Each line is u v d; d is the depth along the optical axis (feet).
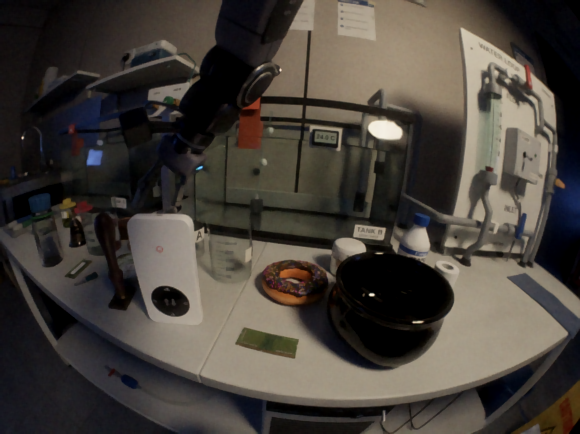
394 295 0.958
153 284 0.696
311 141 1.425
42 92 2.205
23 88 2.592
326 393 0.541
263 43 0.439
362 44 1.966
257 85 0.589
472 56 0.967
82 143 1.844
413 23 1.701
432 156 2.252
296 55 2.141
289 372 0.624
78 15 1.935
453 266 0.883
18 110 2.763
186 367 0.586
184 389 1.911
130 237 0.628
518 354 0.454
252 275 1.204
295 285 0.963
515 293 0.912
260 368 0.632
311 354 0.705
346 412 1.068
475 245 1.282
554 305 0.611
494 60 0.900
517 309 0.753
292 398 0.541
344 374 0.612
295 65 2.186
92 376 1.573
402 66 1.968
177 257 0.679
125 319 0.722
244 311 0.914
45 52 2.278
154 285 0.698
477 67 0.990
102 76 2.468
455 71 1.809
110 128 2.750
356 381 0.579
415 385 0.520
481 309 0.849
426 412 1.530
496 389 1.318
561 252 2.010
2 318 1.548
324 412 1.088
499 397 1.177
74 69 2.446
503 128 1.098
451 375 0.515
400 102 2.129
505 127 1.088
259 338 0.762
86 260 1.048
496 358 0.501
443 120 2.079
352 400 0.515
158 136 2.688
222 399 1.889
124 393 1.570
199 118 0.610
